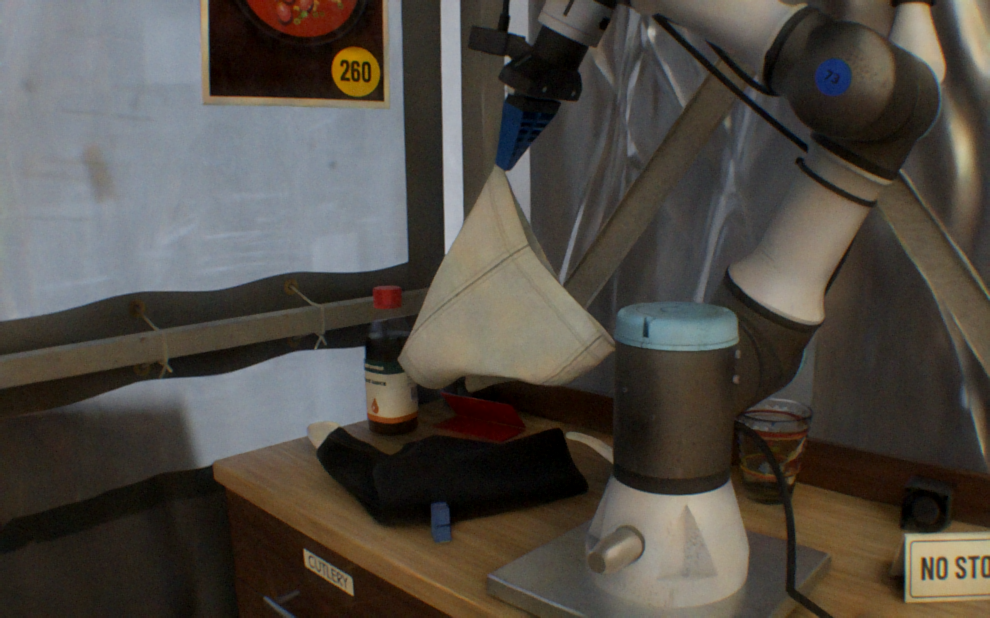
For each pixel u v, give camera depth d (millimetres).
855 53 457
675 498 557
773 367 620
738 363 573
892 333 1134
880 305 1141
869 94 458
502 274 797
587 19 712
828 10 1124
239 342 938
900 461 733
